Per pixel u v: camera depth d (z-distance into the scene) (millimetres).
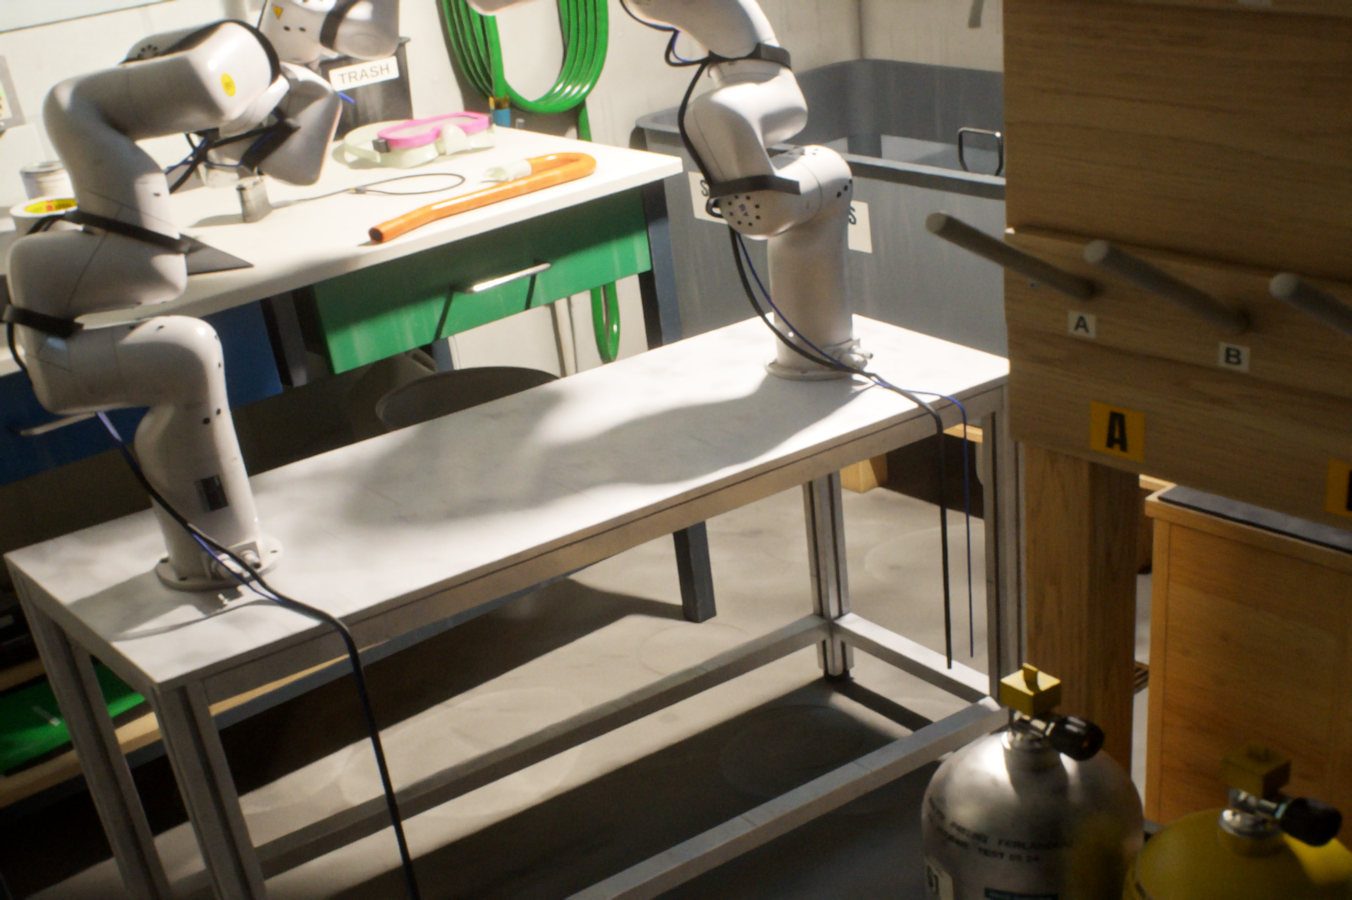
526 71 3251
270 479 2119
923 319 3104
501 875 2453
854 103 3741
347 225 2442
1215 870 1406
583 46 3225
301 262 2303
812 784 2363
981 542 3225
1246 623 1686
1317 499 1375
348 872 2489
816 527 2678
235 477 1848
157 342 1753
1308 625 1636
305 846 2342
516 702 2861
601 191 2542
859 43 3769
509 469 2087
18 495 2902
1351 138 1223
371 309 2403
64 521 2967
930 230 1274
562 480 2046
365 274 2379
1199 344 1360
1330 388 1297
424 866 2487
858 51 3775
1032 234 1432
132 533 2013
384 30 2173
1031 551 1645
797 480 2092
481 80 3128
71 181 1756
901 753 2411
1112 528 1603
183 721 1738
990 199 2866
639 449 2108
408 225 2375
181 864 2539
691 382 2287
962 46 3593
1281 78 1240
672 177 3389
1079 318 1430
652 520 1987
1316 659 1647
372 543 1939
